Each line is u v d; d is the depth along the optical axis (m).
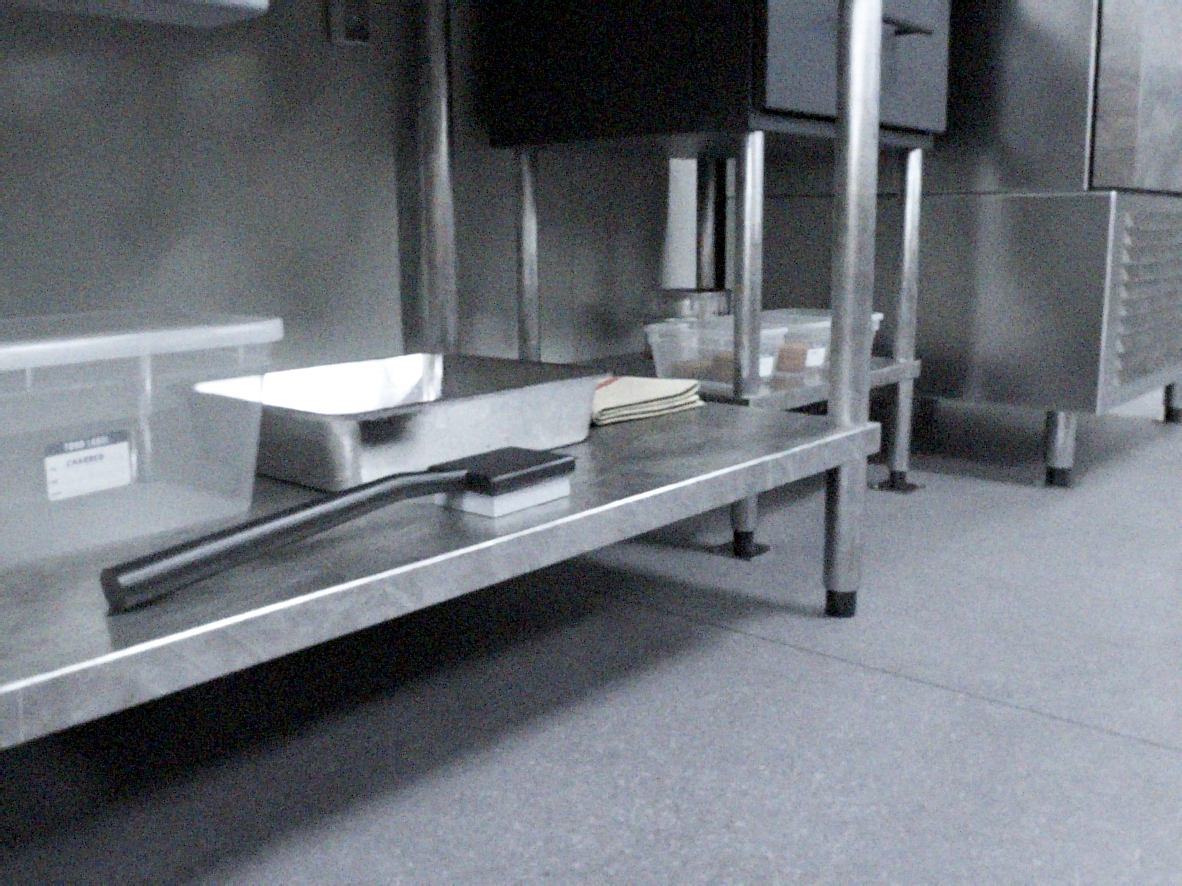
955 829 0.728
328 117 1.359
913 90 1.466
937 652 1.031
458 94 1.512
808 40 1.255
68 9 0.484
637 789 0.788
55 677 0.500
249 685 0.972
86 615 0.573
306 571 0.645
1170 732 0.858
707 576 1.263
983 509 1.538
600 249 1.774
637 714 0.910
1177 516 1.487
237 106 1.264
